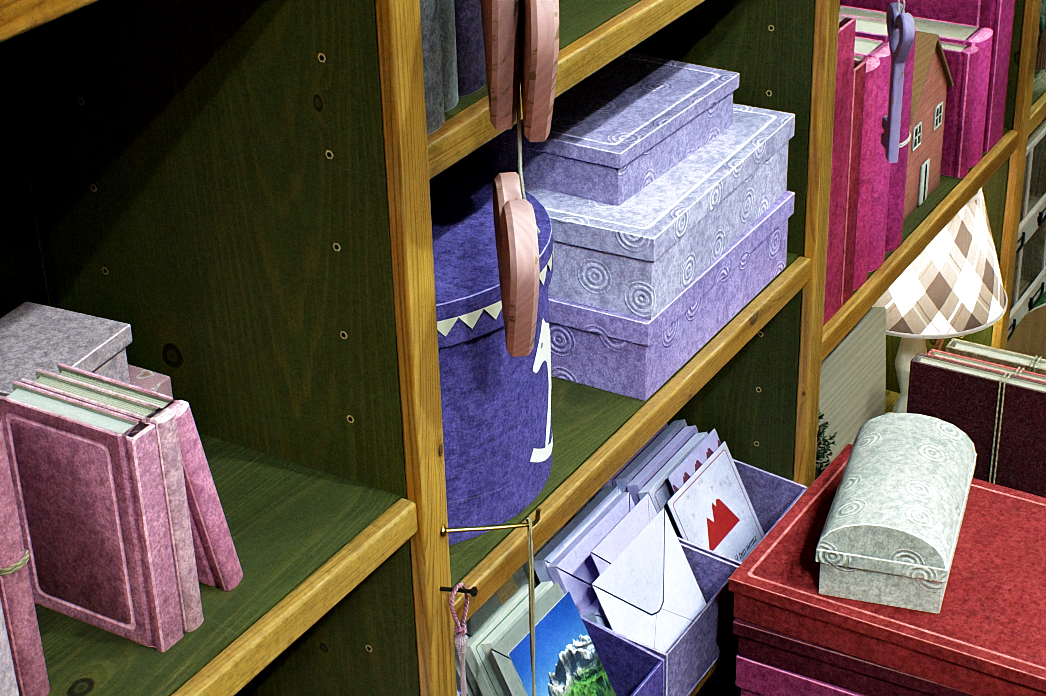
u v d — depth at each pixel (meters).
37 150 1.350
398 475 1.301
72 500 1.143
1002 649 1.638
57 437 1.125
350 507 1.297
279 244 1.267
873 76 1.938
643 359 1.612
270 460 1.353
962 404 1.933
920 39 2.139
